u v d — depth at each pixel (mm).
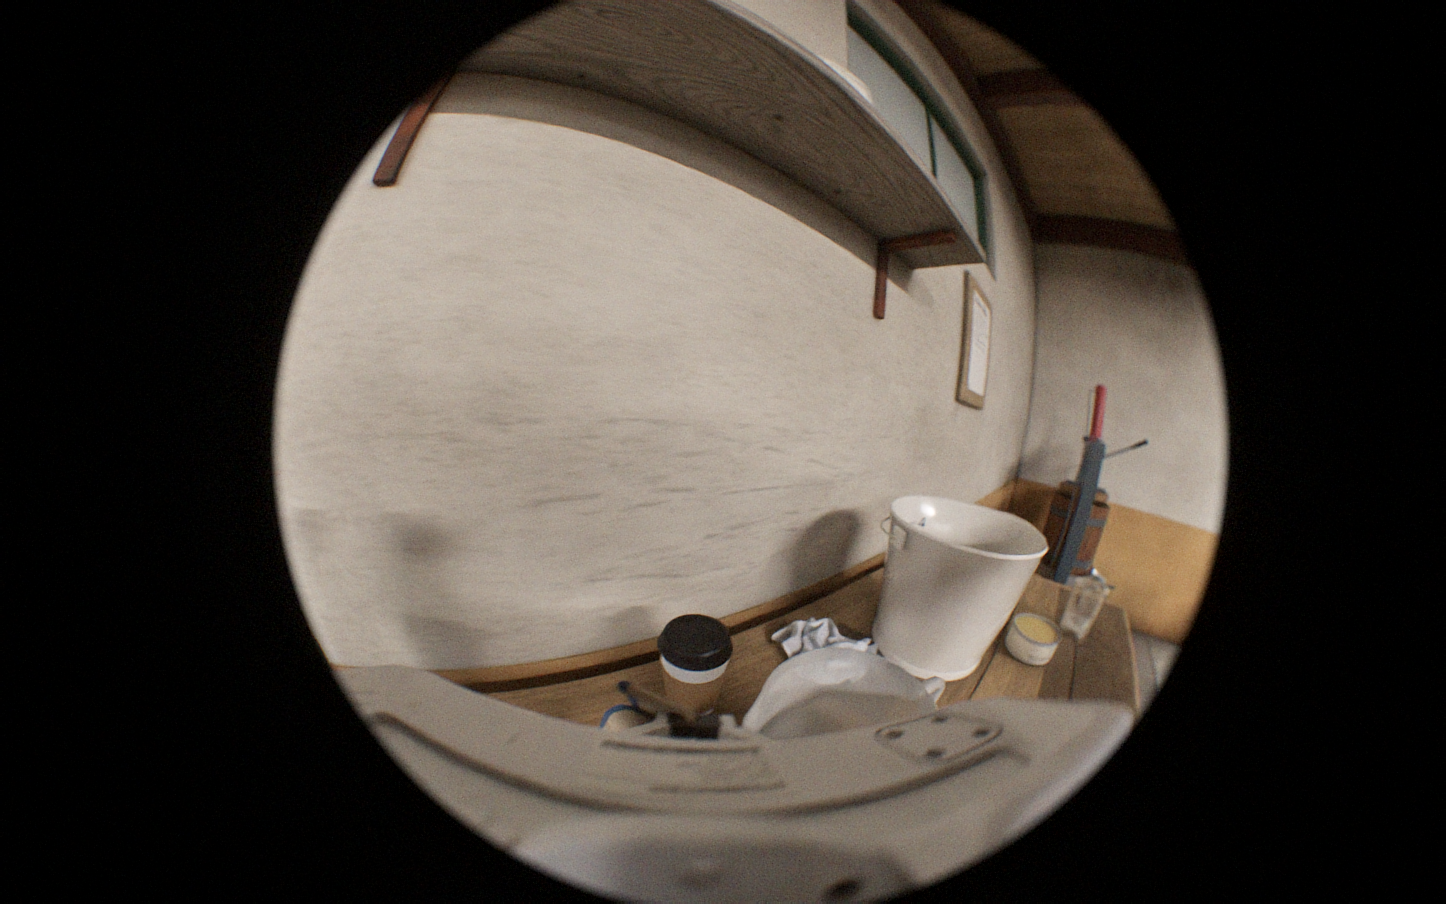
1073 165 936
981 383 906
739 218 326
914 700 172
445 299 180
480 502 227
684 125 257
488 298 203
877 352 528
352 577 143
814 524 508
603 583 313
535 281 224
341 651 118
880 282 487
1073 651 301
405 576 182
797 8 266
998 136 970
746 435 392
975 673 310
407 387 173
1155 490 1135
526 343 232
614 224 251
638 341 293
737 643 377
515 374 231
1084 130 634
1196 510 820
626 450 306
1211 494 715
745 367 372
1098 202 1071
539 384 246
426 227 150
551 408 256
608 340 275
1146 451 1211
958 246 420
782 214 359
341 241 96
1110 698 181
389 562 172
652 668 312
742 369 370
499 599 244
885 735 65
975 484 1142
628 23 111
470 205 169
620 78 177
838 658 214
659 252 284
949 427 812
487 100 133
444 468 204
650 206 265
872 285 491
